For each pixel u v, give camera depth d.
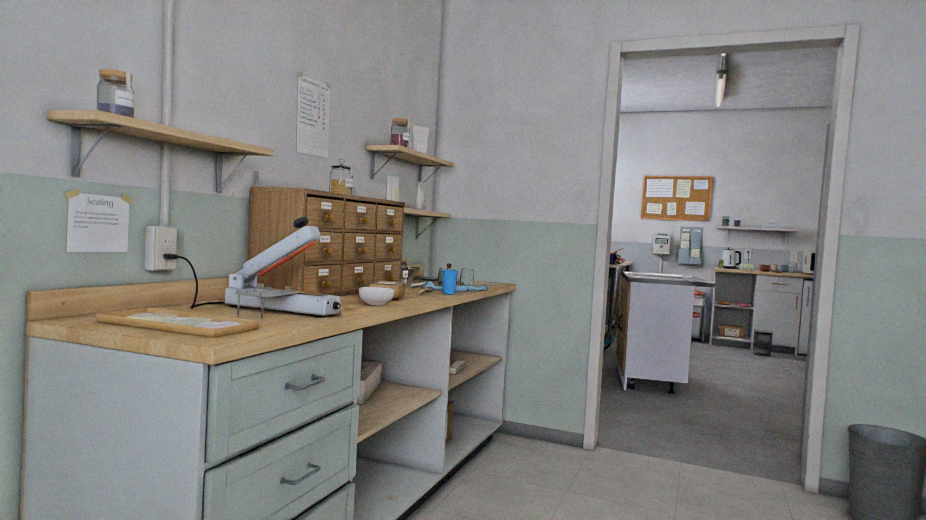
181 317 1.516
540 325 3.376
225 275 2.072
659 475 2.993
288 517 1.569
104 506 1.400
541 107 3.342
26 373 1.483
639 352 4.595
